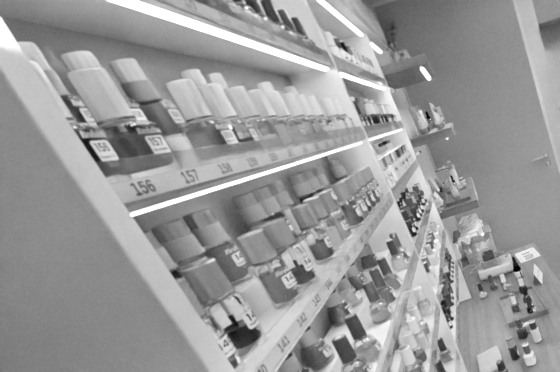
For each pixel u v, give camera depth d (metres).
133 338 0.258
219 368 0.280
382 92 1.552
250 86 0.685
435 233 1.580
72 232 0.237
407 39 3.140
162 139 0.316
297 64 0.771
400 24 3.107
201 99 0.395
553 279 1.772
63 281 0.243
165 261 0.348
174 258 0.378
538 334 1.355
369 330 0.679
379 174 0.942
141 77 0.404
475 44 3.201
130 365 0.262
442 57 3.200
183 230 0.381
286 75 0.841
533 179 3.558
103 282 0.247
